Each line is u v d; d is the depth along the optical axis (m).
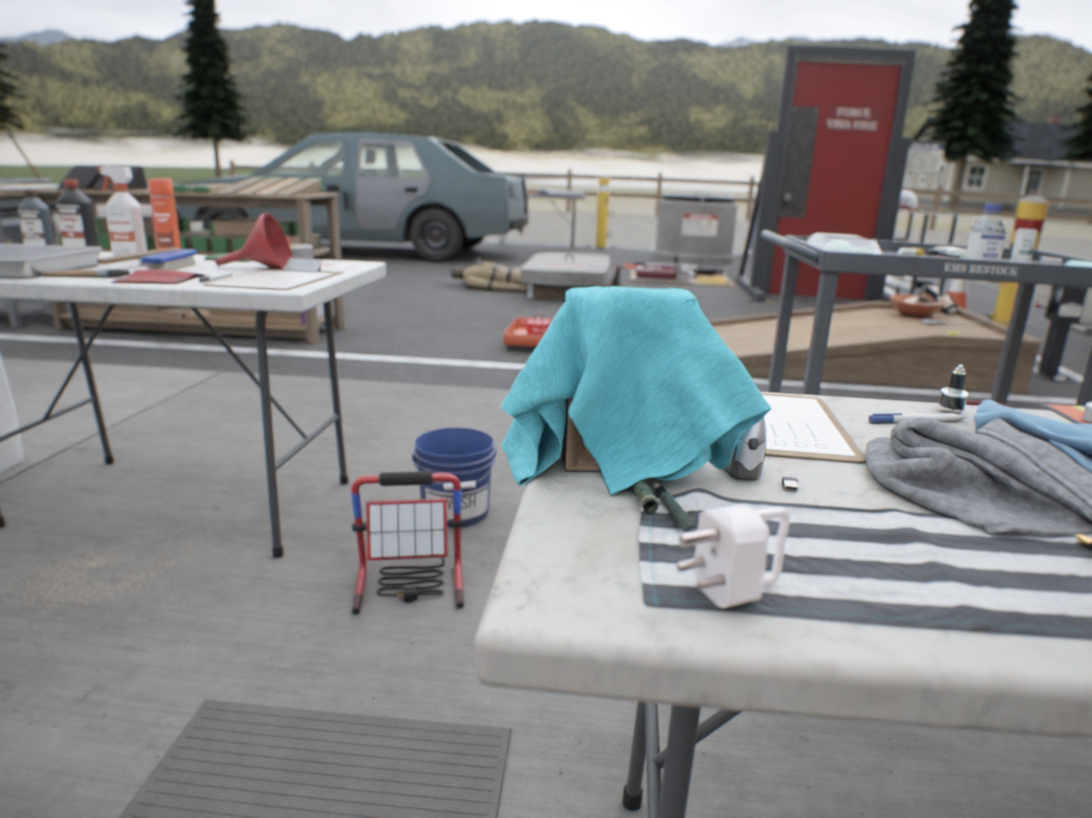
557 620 0.458
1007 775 1.244
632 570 0.519
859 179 6.049
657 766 0.827
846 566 0.530
